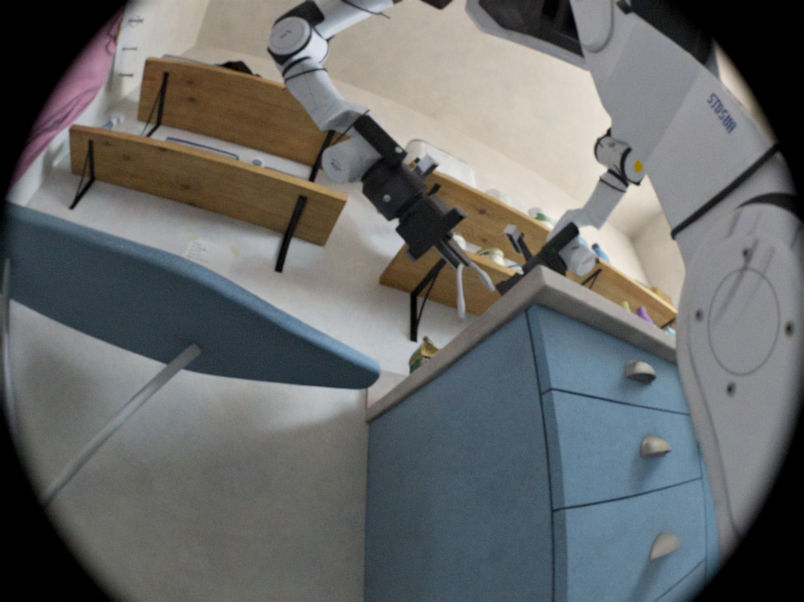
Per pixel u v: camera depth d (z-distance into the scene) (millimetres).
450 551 491
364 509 809
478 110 2031
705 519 477
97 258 413
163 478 626
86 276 444
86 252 400
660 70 181
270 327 551
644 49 183
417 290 1216
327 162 581
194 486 655
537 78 1802
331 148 557
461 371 628
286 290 1031
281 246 1094
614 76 223
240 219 1071
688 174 185
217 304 505
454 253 609
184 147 857
